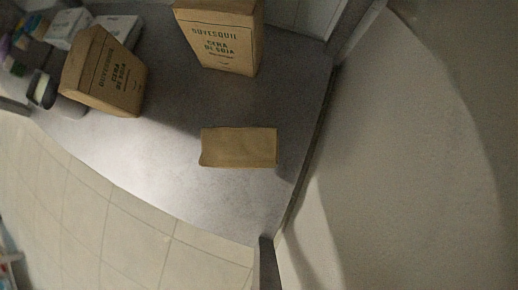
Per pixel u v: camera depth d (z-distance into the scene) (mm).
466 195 95
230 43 384
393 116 249
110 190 723
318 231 368
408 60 234
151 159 519
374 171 257
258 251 405
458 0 116
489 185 75
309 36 604
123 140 526
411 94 214
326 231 333
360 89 415
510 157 60
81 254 679
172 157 520
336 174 399
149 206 717
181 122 531
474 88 106
